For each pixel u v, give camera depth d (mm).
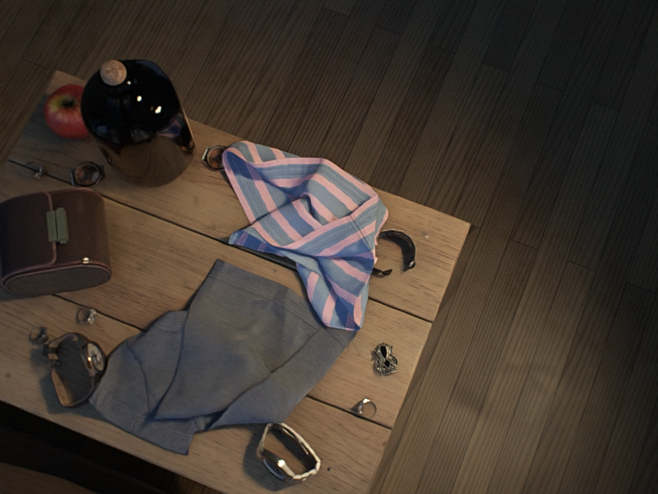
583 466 1673
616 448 1683
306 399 1090
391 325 1117
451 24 1945
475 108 1887
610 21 1948
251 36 1936
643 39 1935
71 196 1075
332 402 1089
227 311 1116
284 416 1061
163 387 1086
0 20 1947
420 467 1672
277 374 1067
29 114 1881
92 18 1948
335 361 1104
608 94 1897
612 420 1698
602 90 1899
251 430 1079
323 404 1089
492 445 1684
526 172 1845
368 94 1896
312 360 1094
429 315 1121
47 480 978
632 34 1939
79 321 1114
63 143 1188
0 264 1066
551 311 1759
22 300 1126
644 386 1717
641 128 1874
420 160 1852
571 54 1924
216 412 1083
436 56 1923
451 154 1856
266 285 1130
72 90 1148
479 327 1750
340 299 1103
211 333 1085
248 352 1074
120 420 1080
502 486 1662
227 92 1897
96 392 1066
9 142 1863
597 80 1906
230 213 1160
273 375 1064
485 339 1743
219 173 1176
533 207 1822
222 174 1176
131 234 1152
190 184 1172
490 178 1841
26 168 1178
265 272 1137
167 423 1079
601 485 1663
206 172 1177
